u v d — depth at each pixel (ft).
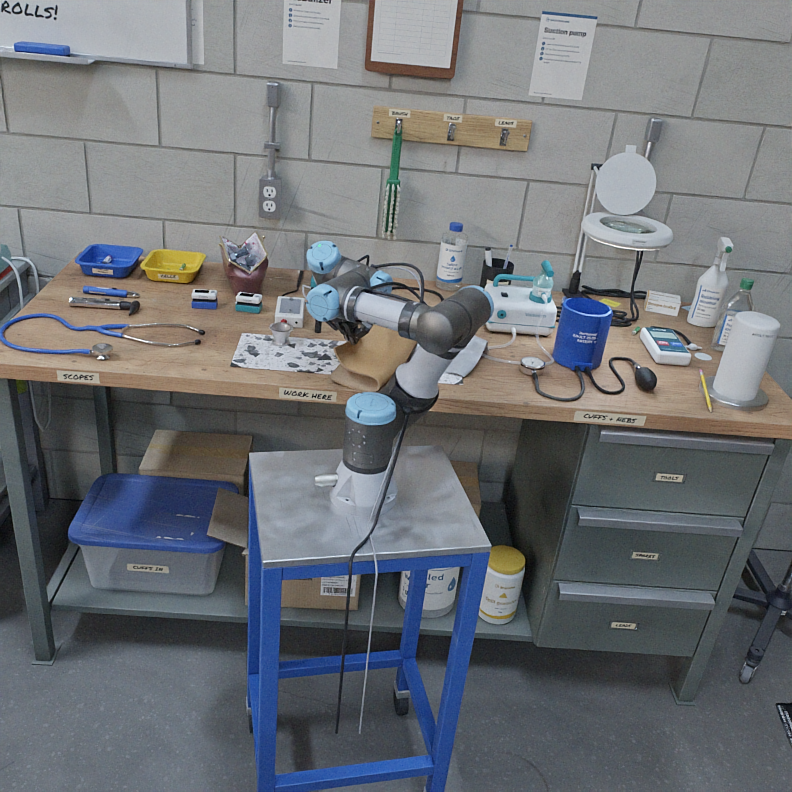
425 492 5.229
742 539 6.429
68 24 6.714
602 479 6.152
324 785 5.599
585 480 6.156
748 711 7.302
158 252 7.400
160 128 7.159
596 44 6.819
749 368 5.878
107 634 7.420
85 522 6.948
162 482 7.538
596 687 7.388
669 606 6.621
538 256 7.713
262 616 4.715
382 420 4.718
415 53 6.768
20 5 6.646
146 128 7.146
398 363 5.849
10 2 6.635
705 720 7.170
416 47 6.746
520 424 8.607
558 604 6.758
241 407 8.506
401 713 6.830
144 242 7.646
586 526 6.367
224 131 7.159
